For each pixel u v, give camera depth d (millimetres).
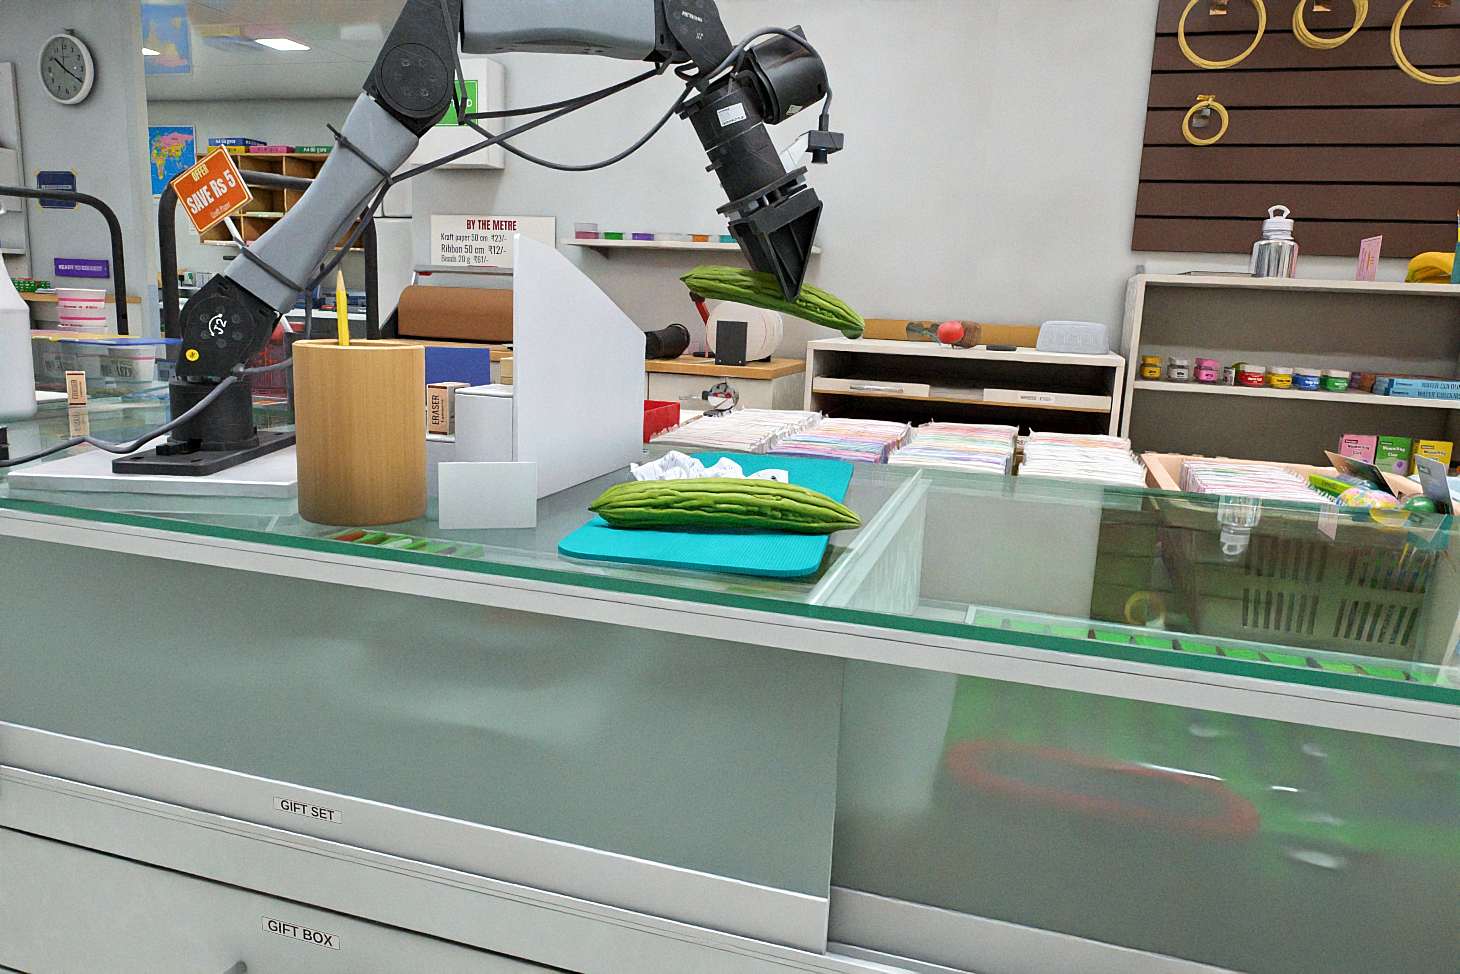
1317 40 2626
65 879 803
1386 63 2697
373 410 697
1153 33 2863
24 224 4179
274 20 4765
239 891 749
